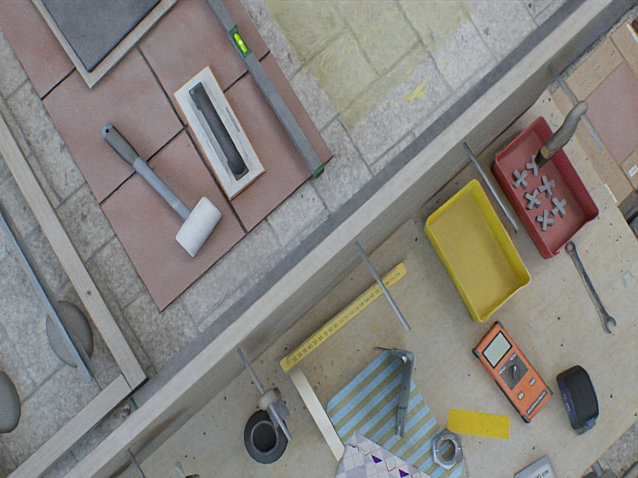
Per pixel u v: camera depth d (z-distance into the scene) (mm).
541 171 1910
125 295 2656
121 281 2658
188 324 2650
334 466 1870
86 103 2680
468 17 2717
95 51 2638
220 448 1872
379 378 1879
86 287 2597
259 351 1784
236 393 1880
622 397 1880
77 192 2677
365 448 1866
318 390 1881
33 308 2652
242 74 2687
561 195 1907
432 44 2710
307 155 2617
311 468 1869
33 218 2671
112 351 2584
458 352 1887
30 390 2635
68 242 2606
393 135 2690
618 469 2620
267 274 2642
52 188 2678
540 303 1894
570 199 1906
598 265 1900
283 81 2685
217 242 2651
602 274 1899
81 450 2623
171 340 2646
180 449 1872
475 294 1891
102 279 2659
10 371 2639
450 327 1890
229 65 2688
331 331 1856
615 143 2538
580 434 1861
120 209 2658
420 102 2698
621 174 2528
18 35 2695
